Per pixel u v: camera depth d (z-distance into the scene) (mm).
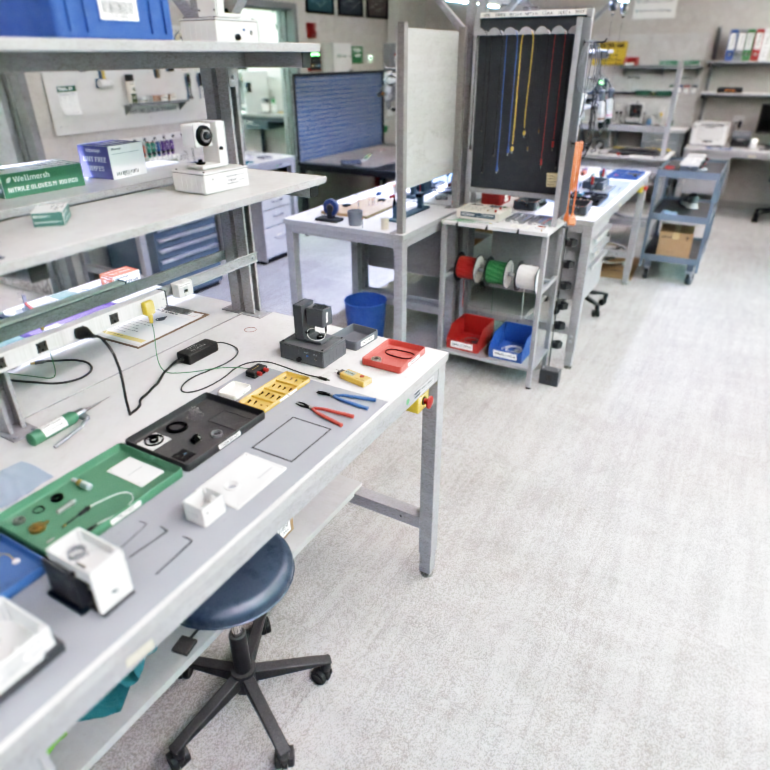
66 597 991
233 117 1816
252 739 1710
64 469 1326
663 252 5008
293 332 1977
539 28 2916
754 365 3741
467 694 1826
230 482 1270
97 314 1531
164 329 1995
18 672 854
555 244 3486
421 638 2003
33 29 1100
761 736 1709
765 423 3154
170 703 1806
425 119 3053
